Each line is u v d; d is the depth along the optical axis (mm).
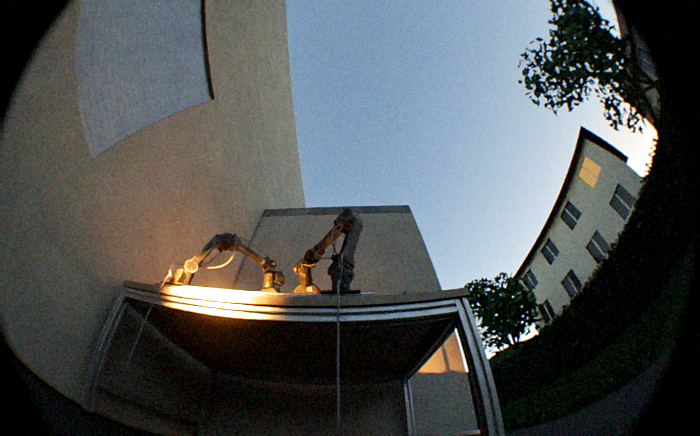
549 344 3227
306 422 1065
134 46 528
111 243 660
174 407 802
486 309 8598
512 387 4088
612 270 1795
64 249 370
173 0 594
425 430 965
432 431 950
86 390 241
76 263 433
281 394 1218
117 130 644
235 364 1182
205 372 1260
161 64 812
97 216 572
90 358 378
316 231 2574
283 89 3632
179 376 968
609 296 1772
